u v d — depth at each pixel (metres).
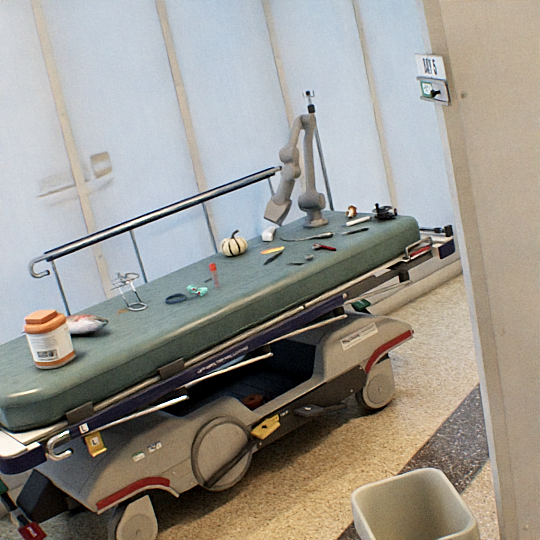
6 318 3.613
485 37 2.079
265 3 4.283
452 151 2.130
